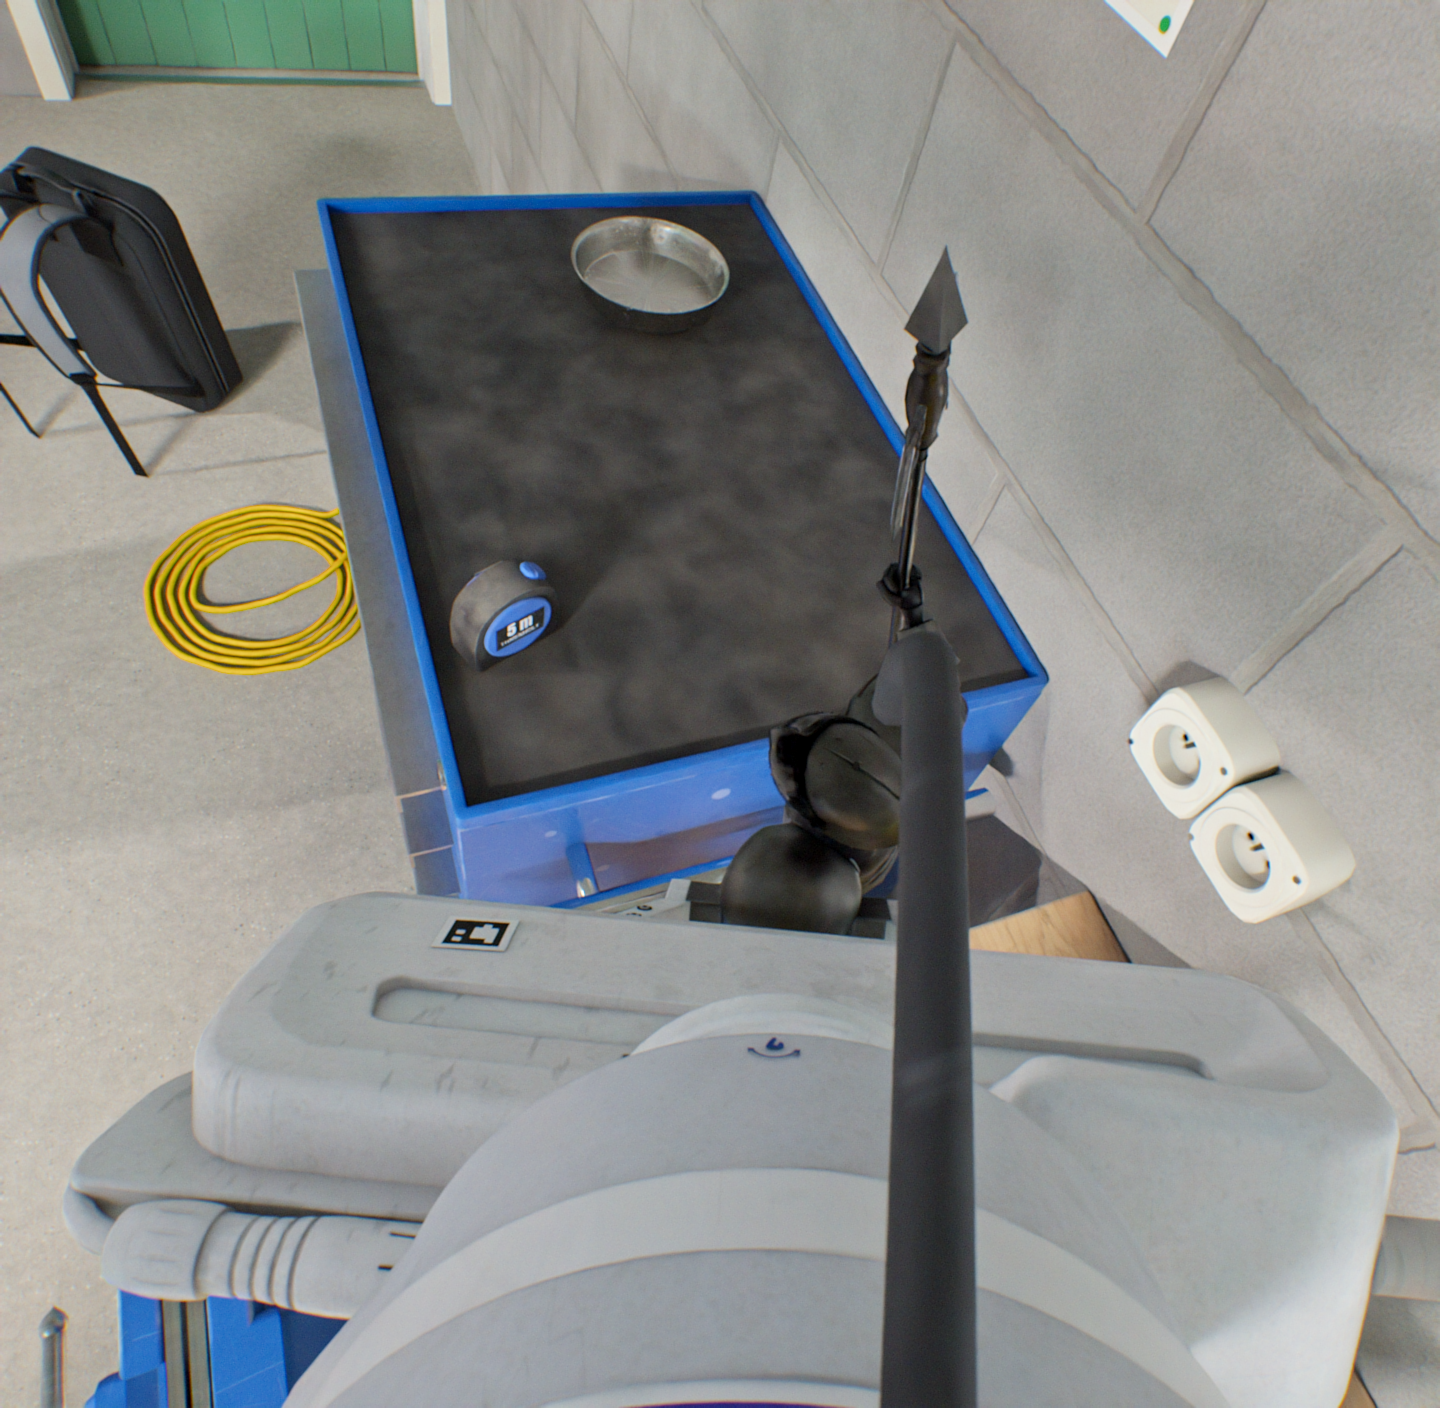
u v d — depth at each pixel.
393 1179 0.143
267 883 1.530
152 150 2.496
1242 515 0.585
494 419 0.838
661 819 0.730
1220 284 0.569
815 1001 0.150
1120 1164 0.139
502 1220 0.091
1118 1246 0.098
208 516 1.898
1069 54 0.642
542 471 0.815
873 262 0.910
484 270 0.949
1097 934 0.762
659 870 0.812
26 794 1.537
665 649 0.737
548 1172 0.094
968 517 0.846
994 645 0.802
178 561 1.828
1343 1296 0.143
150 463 1.942
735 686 0.730
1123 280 0.635
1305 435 0.537
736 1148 0.090
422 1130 0.142
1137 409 0.645
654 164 1.397
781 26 0.985
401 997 0.172
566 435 0.844
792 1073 0.102
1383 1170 0.142
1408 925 0.535
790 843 0.234
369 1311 0.101
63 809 1.534
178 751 1.623
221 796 1.594
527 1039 0.158
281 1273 0.127
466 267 0.946
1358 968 0.569
